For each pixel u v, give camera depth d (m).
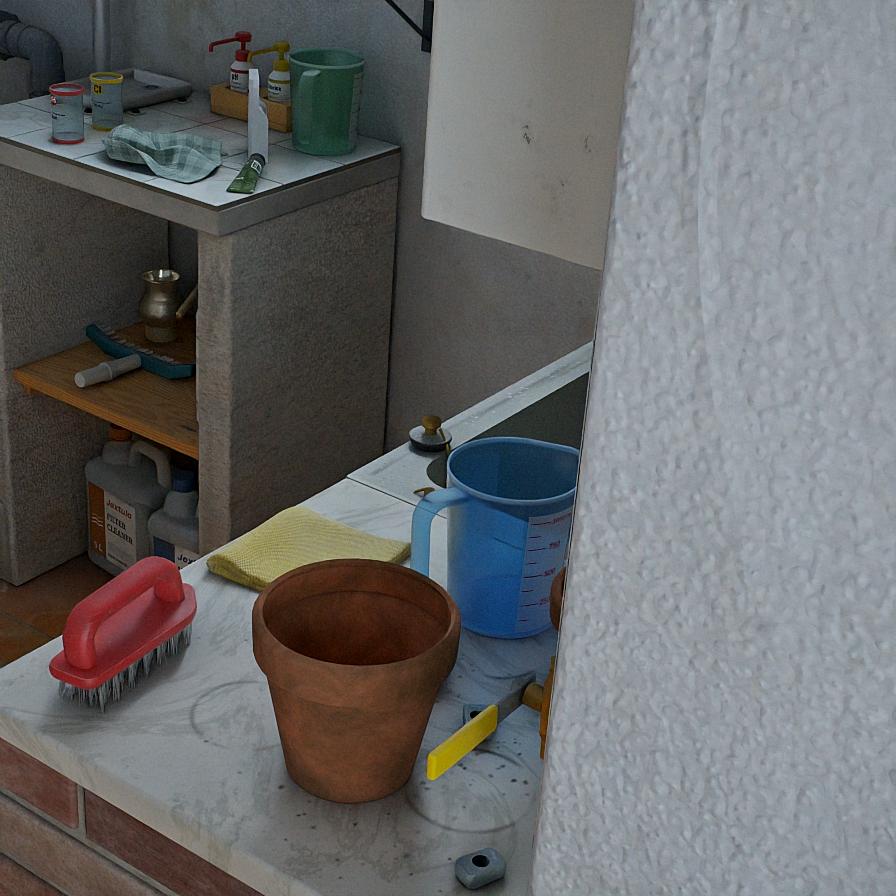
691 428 0.712
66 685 1.323
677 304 0.695
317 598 1.260
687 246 0.682
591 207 0.897
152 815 1.210
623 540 0.754
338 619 1.267
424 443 1.731
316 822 1.194
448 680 1.366
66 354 2.885
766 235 0.659
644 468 0.733
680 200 0.676
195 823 1.185
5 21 2.970
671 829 0.798
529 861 1.171
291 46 2.722
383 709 1.156
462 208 0.950
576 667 0.798
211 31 2.817
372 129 2.682
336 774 1.195
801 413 0.678
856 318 0.649
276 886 1.148
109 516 2.990
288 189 2.440
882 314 0.641
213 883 1.202
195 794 1.213
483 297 2.661
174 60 2.893
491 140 0.921
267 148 2.496
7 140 2.543
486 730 0.988
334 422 2.737
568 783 0.828
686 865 0.801
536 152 0.906
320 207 2.517
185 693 1.324
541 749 1.016
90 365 2.850
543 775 0.842
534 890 0.871
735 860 0.781
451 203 0.953
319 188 2.500
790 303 0.664
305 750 1.192
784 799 0.751
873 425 0.660
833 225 0.640
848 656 0.703
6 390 2.822
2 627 2.885
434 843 1.182
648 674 0.774
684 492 0.726
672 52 0.655
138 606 1.369
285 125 2.658
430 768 0.948
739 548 0.719
